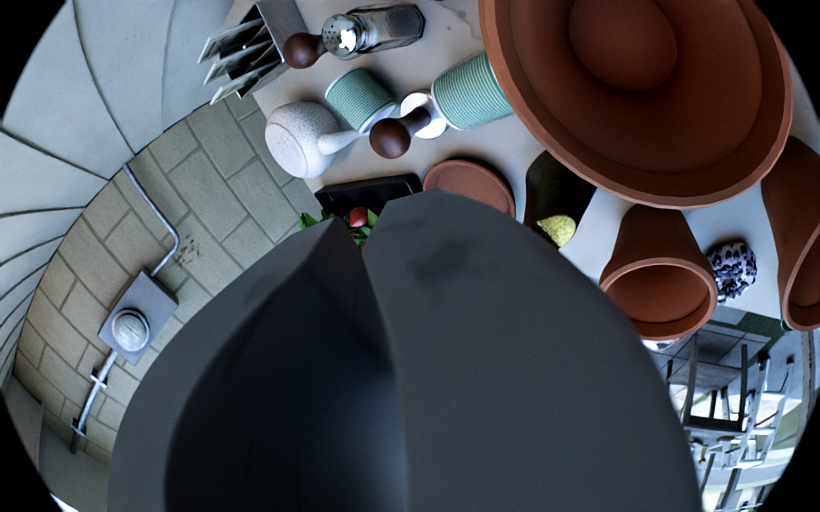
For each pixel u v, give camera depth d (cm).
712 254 14.8
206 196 89.0
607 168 10.1
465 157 28.0
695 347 88.2
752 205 9.2
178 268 83.6
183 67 35.3
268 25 19.6
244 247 107.7
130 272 65.7
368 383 5.5
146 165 64.4
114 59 12.5
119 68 15.5
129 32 10.6
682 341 103.9
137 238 67.0
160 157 68.5
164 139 67.7
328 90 23.7
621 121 11.3
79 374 39.6
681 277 16.5
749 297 12.8
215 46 19.8
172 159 73.0
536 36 9.4
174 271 82.3
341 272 5.4
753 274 10.2
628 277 21.2
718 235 14.1
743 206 10.2
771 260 8.6
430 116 24.9
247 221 106.7
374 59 24.0
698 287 13.3
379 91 24.2
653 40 8.4
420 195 5.3
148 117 43.3
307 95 33.5
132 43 13.3
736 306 15.0
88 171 31.6
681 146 8.1
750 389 62.4
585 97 12.1
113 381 55.3
